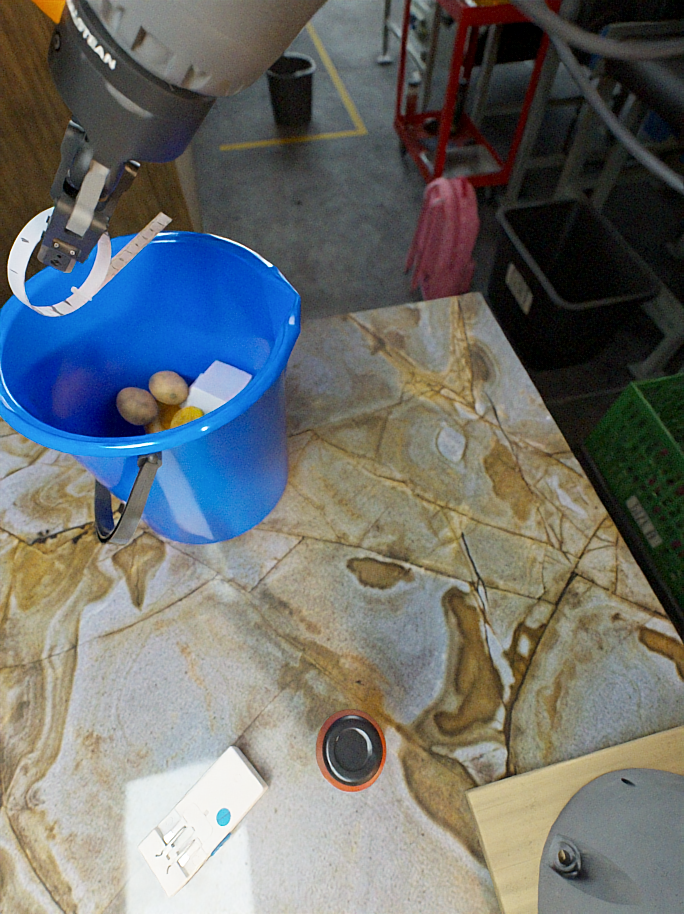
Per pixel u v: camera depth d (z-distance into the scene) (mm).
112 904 426
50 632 546
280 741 491
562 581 577
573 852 422
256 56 216
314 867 439
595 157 2440
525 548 599
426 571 584
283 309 479
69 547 599
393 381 740
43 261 332
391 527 614
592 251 1915
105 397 582
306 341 784
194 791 442
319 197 2598
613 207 2551
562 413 1845
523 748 488
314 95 3224
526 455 670
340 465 662
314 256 2336
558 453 672
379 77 3367
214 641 541
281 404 500
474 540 605
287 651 536
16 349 440
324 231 2440
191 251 505
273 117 3054
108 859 442
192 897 428
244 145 2882
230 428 417
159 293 546
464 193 1819
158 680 520
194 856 424
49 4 220
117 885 433
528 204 1910
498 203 2569
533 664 529
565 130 2979
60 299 484
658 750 473
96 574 582
